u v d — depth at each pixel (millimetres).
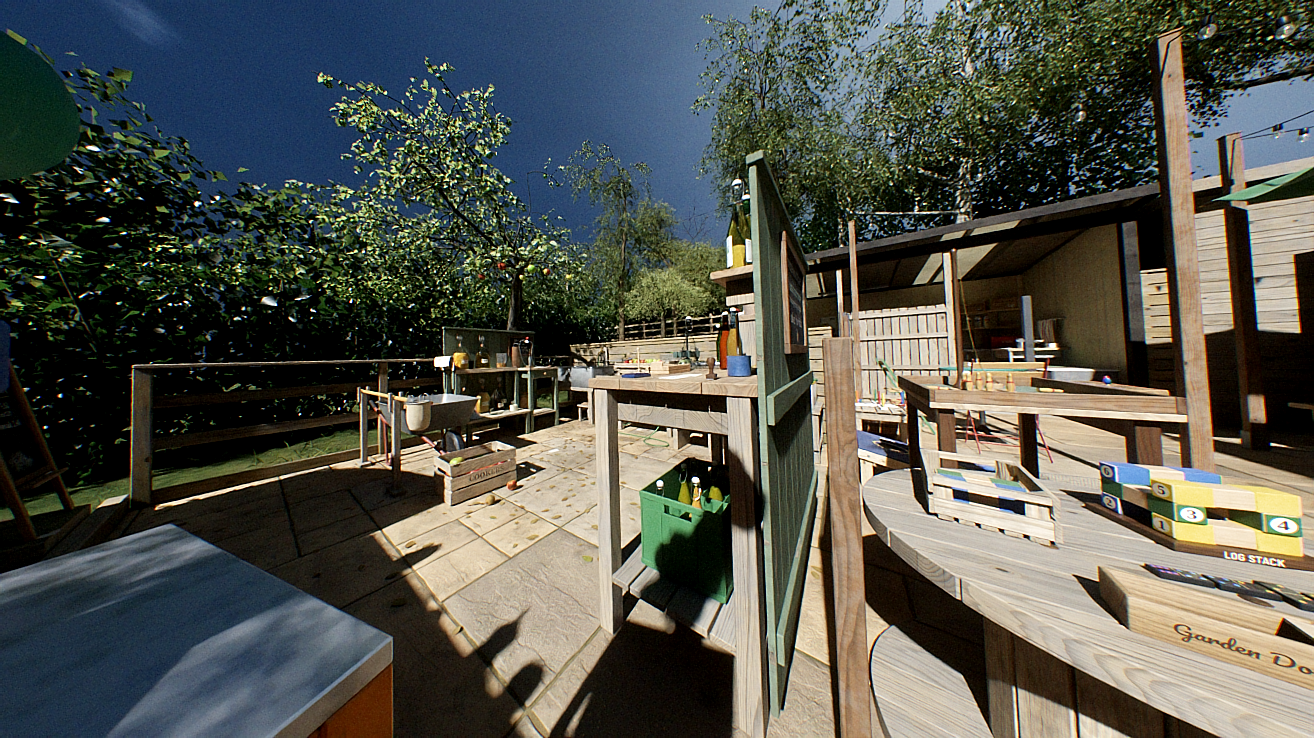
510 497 1978
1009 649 607
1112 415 885
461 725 746
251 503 2000
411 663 905
